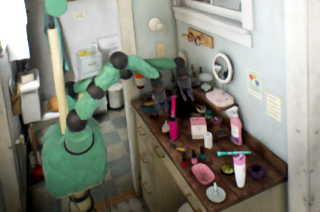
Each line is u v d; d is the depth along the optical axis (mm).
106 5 3813
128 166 2821
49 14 1520
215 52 1918
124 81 2347
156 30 2338
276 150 1530
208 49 1993
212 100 1793
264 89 1541
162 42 2384
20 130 2964
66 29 3668
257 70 1568
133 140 2377
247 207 1417
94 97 1495
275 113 1492
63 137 1676
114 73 1504
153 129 1931
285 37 1332
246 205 1413
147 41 2334
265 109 1558
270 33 1440
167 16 2371
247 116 1709
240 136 1708
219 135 1753
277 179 1456
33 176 2763
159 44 2369
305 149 1328
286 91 1377
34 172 2775
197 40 1941
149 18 2315
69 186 1590
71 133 1529
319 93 1308
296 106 1336
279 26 1381
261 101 1577
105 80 1499
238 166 1401
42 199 2553
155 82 1760
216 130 1801
